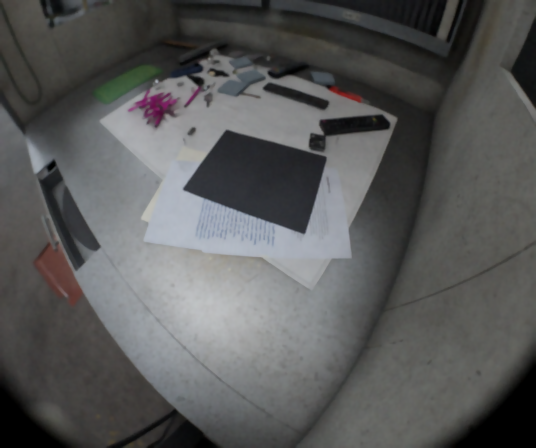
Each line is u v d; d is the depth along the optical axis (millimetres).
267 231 418
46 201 480
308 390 239
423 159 535
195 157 548
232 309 329
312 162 528
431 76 602
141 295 336
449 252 217
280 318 318
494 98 232
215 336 299
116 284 345
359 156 542
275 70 795
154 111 650
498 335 77
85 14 742
